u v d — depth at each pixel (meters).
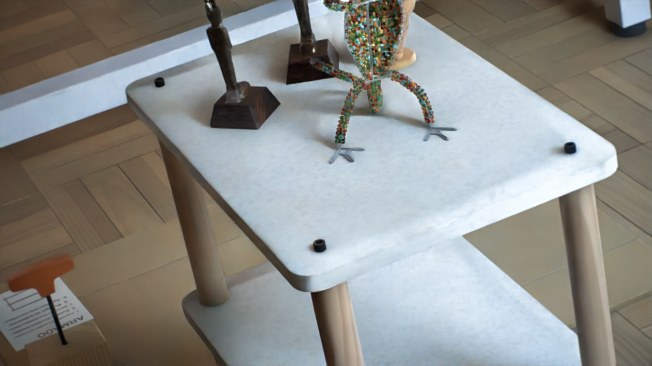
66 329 2.046
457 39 2.720
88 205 2.461
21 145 2.675
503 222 2.197
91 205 2.459
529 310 1.547
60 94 2.271
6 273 2.333
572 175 1.281
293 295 1.642
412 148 1.361
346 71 1.508
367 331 1.566
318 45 1.518
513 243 2.149
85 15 3.101
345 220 1.282
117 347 2.107
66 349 2.008
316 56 1.499
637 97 2.440
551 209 2.203
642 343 1.929
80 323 2.052
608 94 2.464
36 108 2.265
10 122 2.258
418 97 1.389
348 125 1.417
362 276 1.649
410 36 1.547
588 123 2.400
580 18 2.704
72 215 2.443
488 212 1.263
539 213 2.200
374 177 1.331
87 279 2.264
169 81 1.558
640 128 2.360
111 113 2.717
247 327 1.608
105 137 2.645
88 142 2.641
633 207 2.184
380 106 1.428
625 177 2.253
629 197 2.207
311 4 2.370
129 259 2.290
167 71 1.578
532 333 1.516
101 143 2.629
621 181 2.246
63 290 2.249
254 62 1.560
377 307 1.597
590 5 2.740
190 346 2.080
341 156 1.371
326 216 1.292
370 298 1.613
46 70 2.914
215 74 1.553
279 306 1.630
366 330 1.568
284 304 1.631
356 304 1.608
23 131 2.270
